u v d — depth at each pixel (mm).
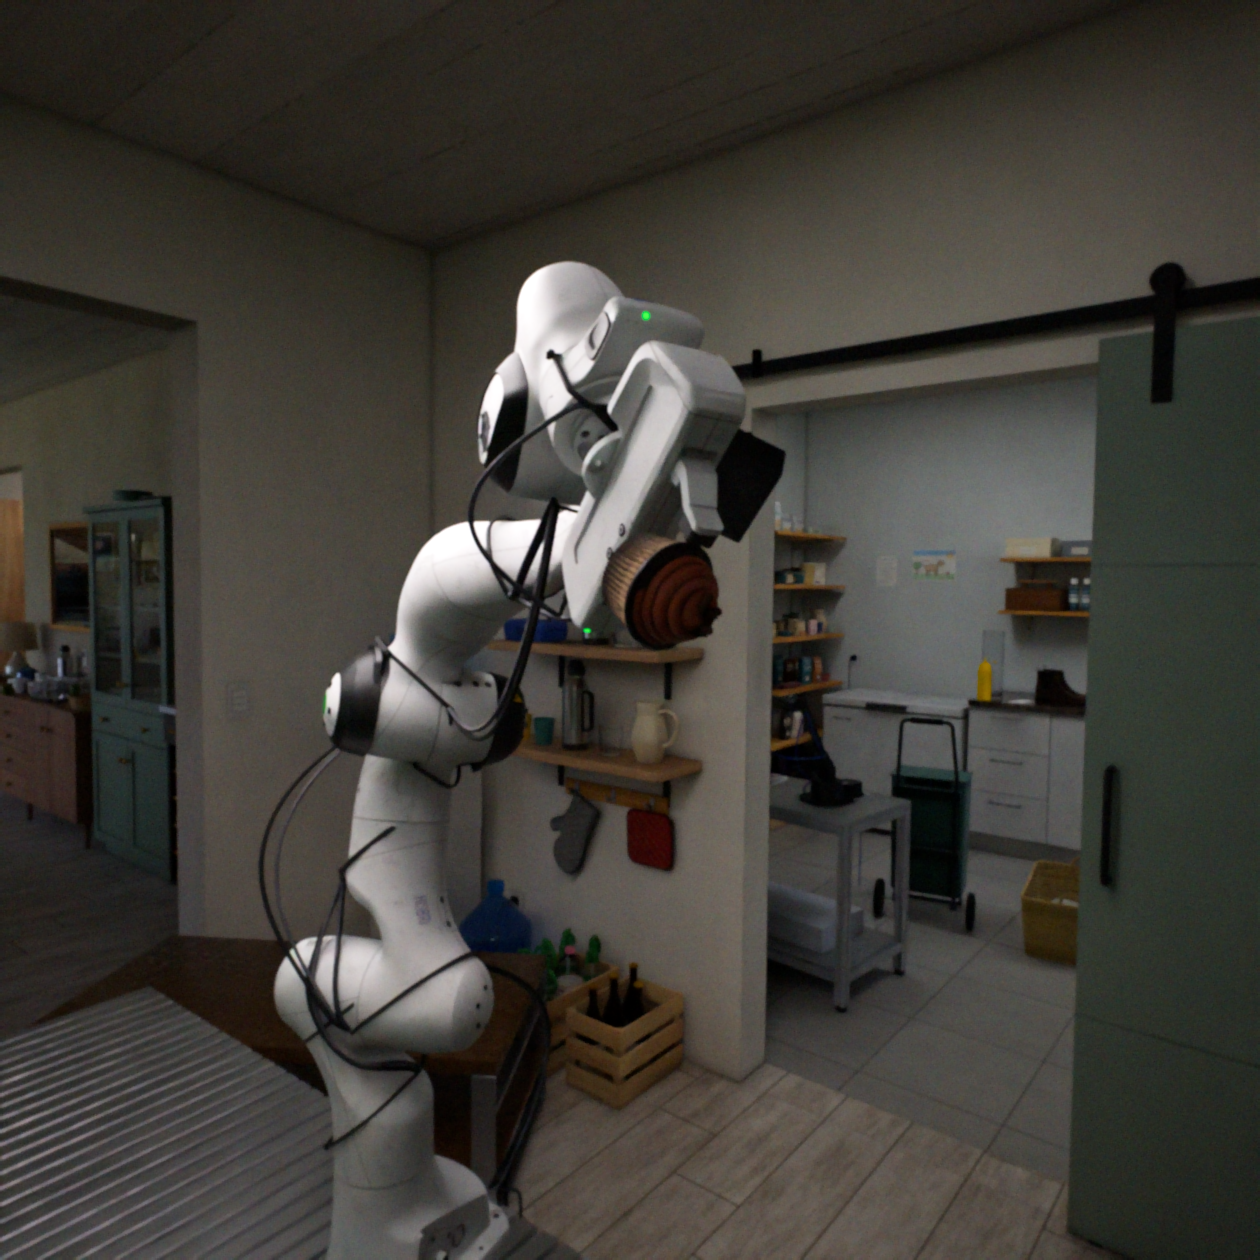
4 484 8412
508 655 3388
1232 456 1887
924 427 5936
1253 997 1894
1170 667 1971
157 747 4471
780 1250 2087
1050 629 5484
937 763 5308
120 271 2694
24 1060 1468
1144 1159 2035
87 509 4867
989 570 5702
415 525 3582
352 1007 956
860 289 2454
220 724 2990
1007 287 2213
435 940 974
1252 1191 1907
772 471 588
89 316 4537
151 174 2751
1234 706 1899
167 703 4383
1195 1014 1962
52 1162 1214
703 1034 2871
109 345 5100
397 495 3509
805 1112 2633
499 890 3148
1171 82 1981
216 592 2962
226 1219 1114
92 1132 1281
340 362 3289
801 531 6071
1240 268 1913
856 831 3253
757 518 2736
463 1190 1052
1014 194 2195
